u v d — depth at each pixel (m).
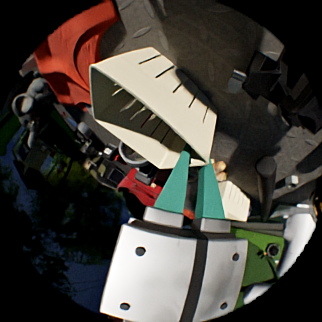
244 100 0.094
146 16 0.052
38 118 0.266
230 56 0.063
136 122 0.165
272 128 0.095
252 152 0.148
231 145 0.165
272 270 0.425
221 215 0.079
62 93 0.246
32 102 0.203
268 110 0.082
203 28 0.051
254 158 0.154
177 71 0.099
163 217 0.071
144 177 0.430
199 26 0.050
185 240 0.054
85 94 0.218
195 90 0.108
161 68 0.087
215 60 0.075
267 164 0.122
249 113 0.103
